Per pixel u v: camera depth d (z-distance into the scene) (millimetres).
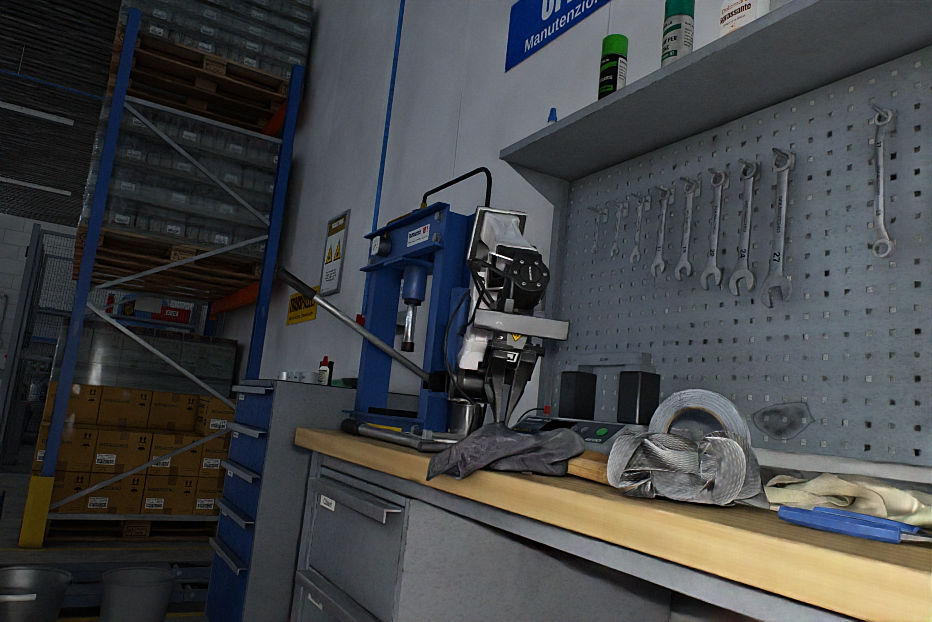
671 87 1374
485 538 1167
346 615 1170
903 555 479
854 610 451
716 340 1420
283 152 4598
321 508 1443
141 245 4469
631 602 1319
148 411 4551
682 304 1515
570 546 765
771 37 1171
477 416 1353
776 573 502
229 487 2663
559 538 783
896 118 1170
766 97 1375
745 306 1372
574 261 1876
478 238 1262
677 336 1513
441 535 1126
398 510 1123
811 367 1229
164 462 4211
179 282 5083
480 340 1318
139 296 5849
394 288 2462
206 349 5251
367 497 1233
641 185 1694
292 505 2316
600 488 766
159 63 4459
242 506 2445
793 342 1268
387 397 2414
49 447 3792
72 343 3888
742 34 1185
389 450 1109
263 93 4746
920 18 1081
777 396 1278
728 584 585
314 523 1468
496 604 1168
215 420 4381
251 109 5034
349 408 2445
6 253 9253
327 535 1388
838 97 1270
